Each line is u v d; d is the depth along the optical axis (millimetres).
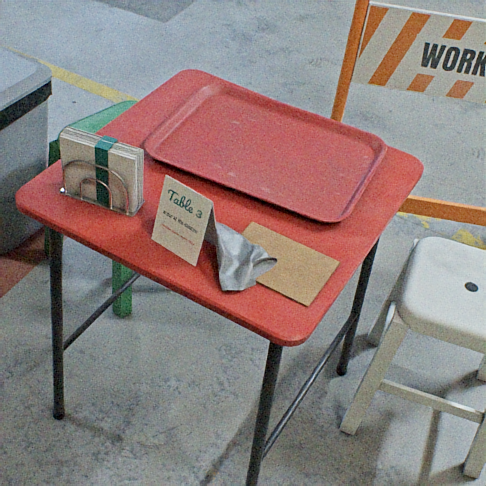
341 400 1993
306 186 1468
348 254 1346
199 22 3400
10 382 1934
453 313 1638
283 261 1312
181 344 2075
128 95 2924
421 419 1974
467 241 2499
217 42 3287
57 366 1724
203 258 1304
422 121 2994
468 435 1952
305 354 2092
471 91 1929
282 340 1198
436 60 1885
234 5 3552
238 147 1538
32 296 2148
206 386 1983
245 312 1224
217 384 1991
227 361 2049
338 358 2093
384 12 1820
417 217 2563
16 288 2163
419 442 1923
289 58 3247
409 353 2131
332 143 1580
